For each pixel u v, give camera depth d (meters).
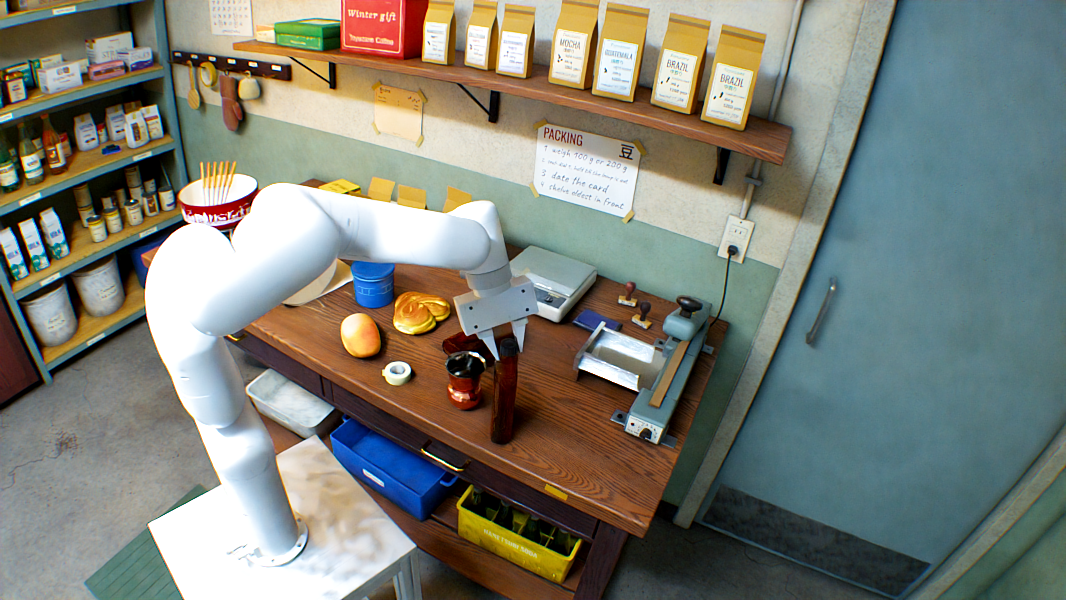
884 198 1.159
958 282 1.144
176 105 2.278
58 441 1.818
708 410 1.647
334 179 1.966
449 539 1.601
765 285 1.380
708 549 1.849
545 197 1.581
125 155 2.111
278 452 1.784
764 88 1.161
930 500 1.424
